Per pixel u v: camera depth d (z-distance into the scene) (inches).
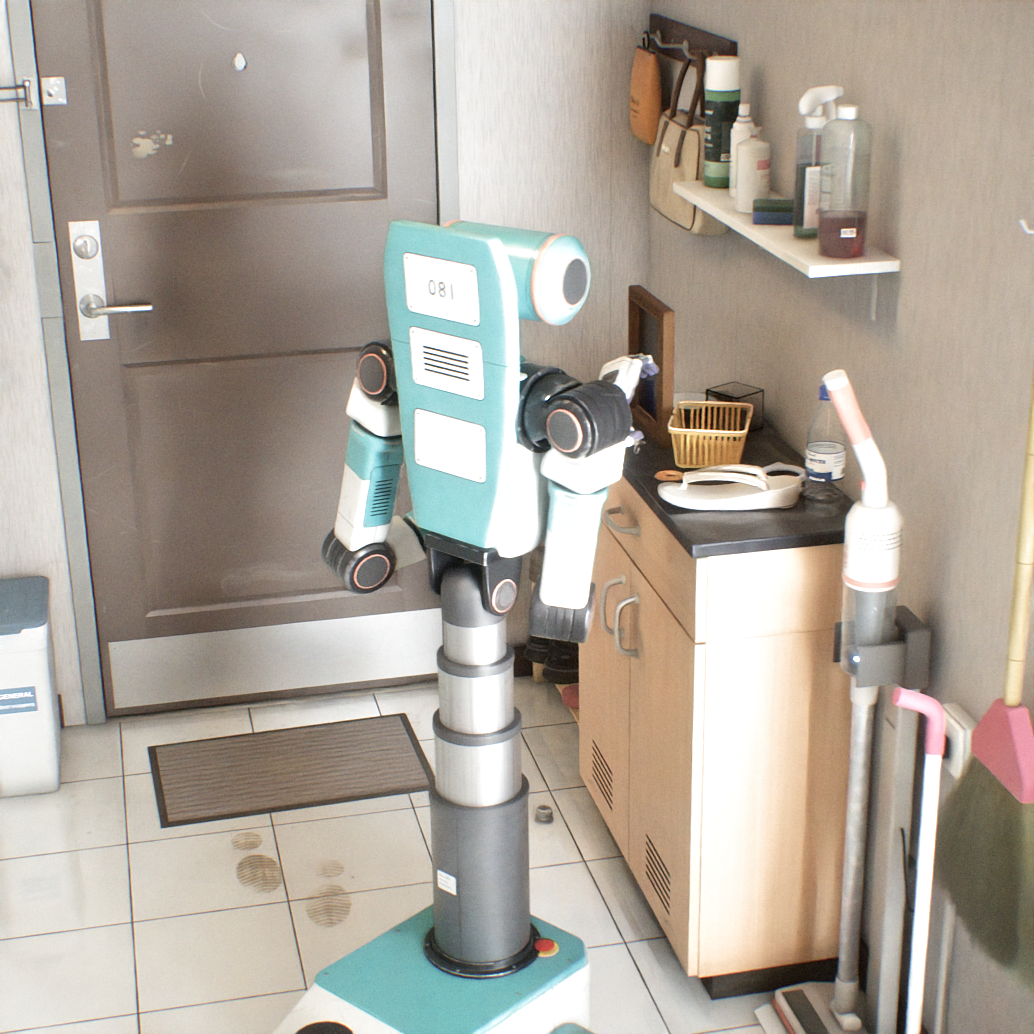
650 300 134.69
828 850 129.19
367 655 177.06
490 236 102.58
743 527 120.68
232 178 158.36
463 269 103.90
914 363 115.09
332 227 161.81
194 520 168.39
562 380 106.22
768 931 130.47
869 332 121.48
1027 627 99.96
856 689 116.51
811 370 132.27
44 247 156.36
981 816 105.21
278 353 164.74
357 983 119.61
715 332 152.54
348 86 157.86
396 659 177.91
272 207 160.01
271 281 162.27
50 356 159.71
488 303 103.58
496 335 104.05
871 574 112.48
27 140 153.01
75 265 157.86
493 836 117.04
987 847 104.22
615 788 145.70
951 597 113.07
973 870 106.05
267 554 171.16
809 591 121.48
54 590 167.62
